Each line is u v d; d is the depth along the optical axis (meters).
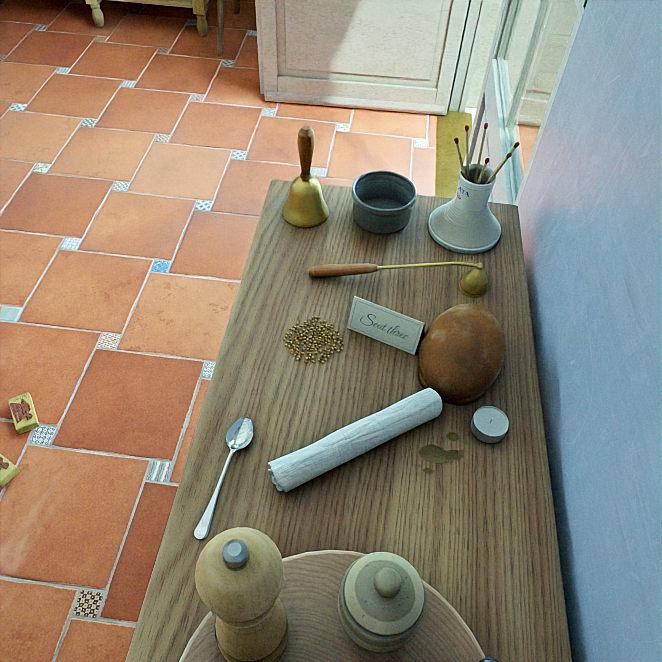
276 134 2.432
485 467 0.640
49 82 2.616
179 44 2.879
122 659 1.224
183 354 1.716
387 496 0.615
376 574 0.443
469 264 0.776
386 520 0.599
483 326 0.699
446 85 2.452
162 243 2.004
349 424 0.667
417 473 0.633
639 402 0.493
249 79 2.698
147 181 2.208
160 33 2.942
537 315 0.809
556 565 0.577
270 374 0.706
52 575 1.322
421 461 0.642
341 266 0.793
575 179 0.718
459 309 0.719
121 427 1.560
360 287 0.800
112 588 1.310
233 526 0.589
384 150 2.391
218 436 0.651
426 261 0.837
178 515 0.594
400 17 2.274
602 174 0.633
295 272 0.813
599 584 0.527
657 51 0.536
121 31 2.940
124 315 1.800
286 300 0.780
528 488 0.627
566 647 0.532
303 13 2.292
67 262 1.930
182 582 0.554
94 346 1.722
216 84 2.660
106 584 1.315
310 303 0.779
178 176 2.234
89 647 1.236
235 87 2.650
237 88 2.646
